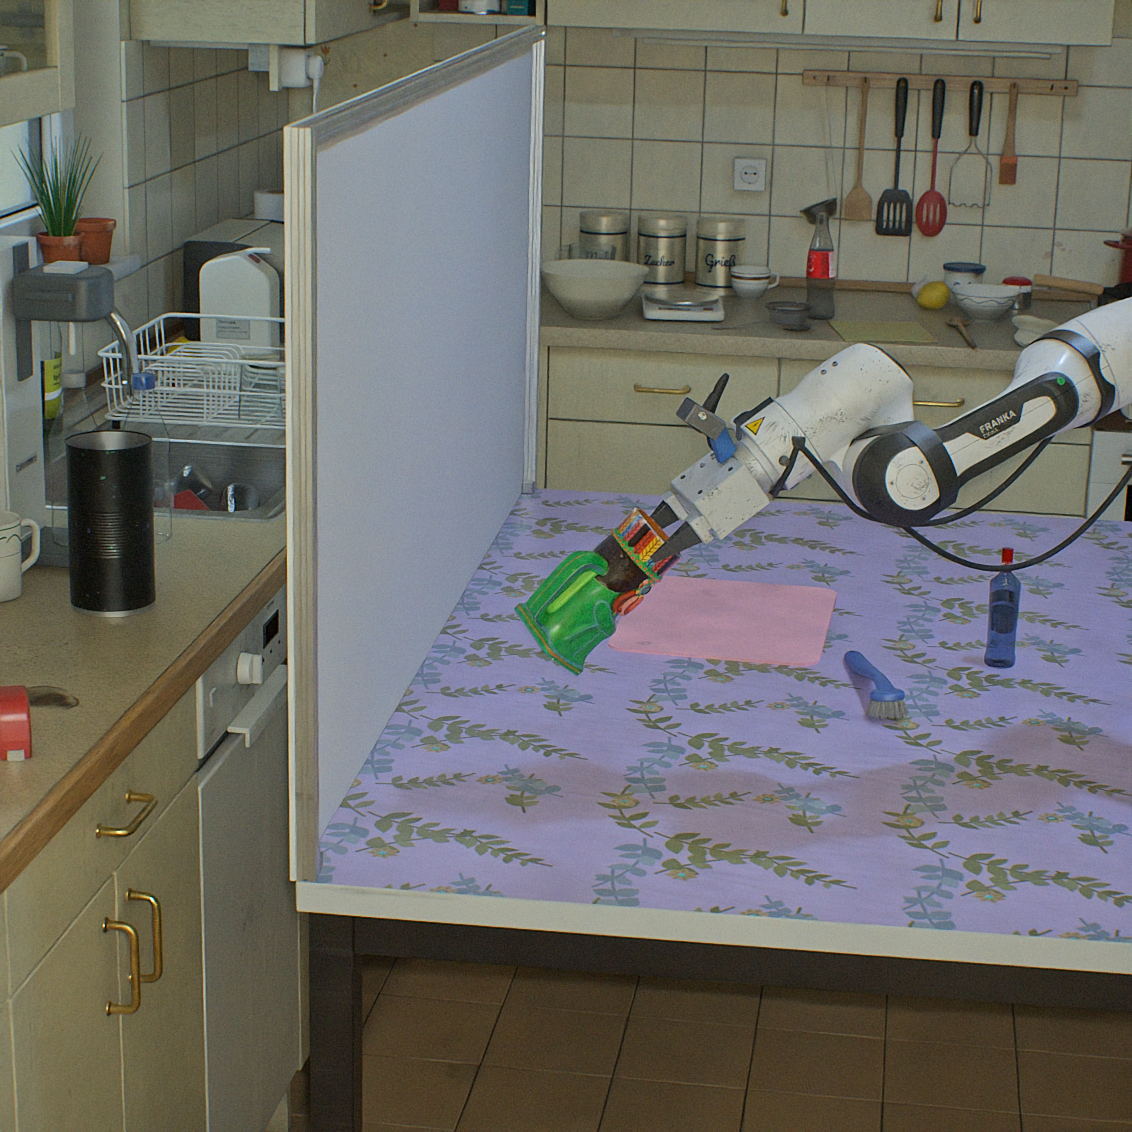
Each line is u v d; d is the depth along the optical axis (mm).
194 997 2794
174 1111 2740
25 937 2214
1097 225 4969
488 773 2649
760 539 3612
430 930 2361
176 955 2710
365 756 2674
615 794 2598
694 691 2932
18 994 2204
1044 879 2402
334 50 5114
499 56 3216
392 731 2770
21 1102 2229
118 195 4134
